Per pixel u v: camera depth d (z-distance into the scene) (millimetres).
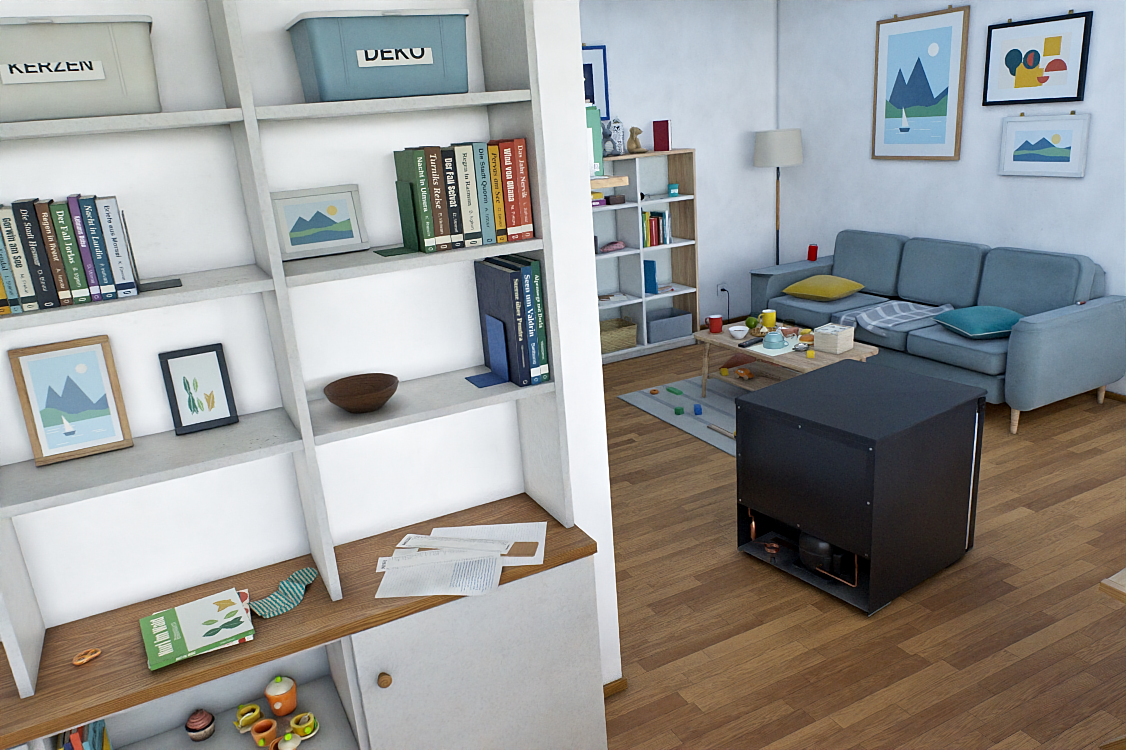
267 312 1835
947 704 2471
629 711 2546
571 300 2230
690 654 2787
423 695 1892
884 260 5555
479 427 2196
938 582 3080
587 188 2171
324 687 2108
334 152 1864
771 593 3094
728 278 6778
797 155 6160
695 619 2974
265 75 1763
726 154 6478
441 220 1788
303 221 1840
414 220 1791
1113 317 4321
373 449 2075
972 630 2795
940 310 5029
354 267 1689
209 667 1646
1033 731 2343
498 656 1961
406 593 1851
